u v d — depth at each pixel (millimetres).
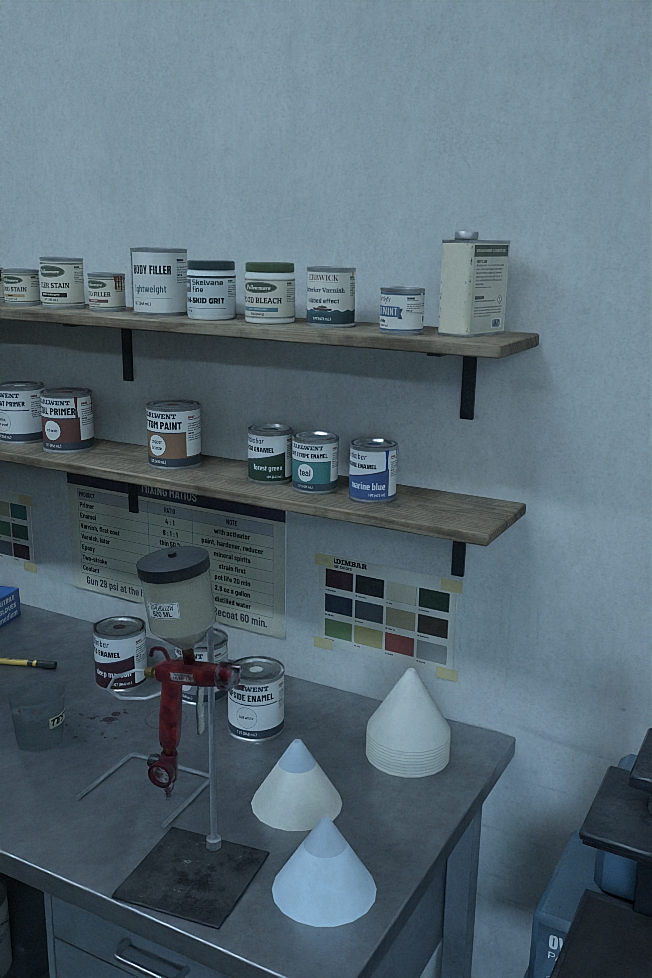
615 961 1289
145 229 1898
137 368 1991
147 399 1998
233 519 1954
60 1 1871
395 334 1481
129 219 1912
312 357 1778
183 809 1509
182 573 1171
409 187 1609
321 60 1634
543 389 1576
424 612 1785
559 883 1493
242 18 1688
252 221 1774
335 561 1856
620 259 1470
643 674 1606
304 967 1189
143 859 1380
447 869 1807
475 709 1782
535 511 1633
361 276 1691
